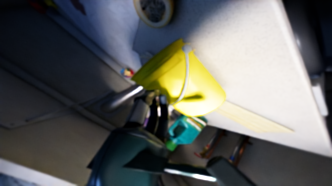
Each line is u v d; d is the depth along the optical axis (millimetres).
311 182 331
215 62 222
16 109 262
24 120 241
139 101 102
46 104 387
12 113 242
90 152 300
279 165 405
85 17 397
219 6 144
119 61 601
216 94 201
